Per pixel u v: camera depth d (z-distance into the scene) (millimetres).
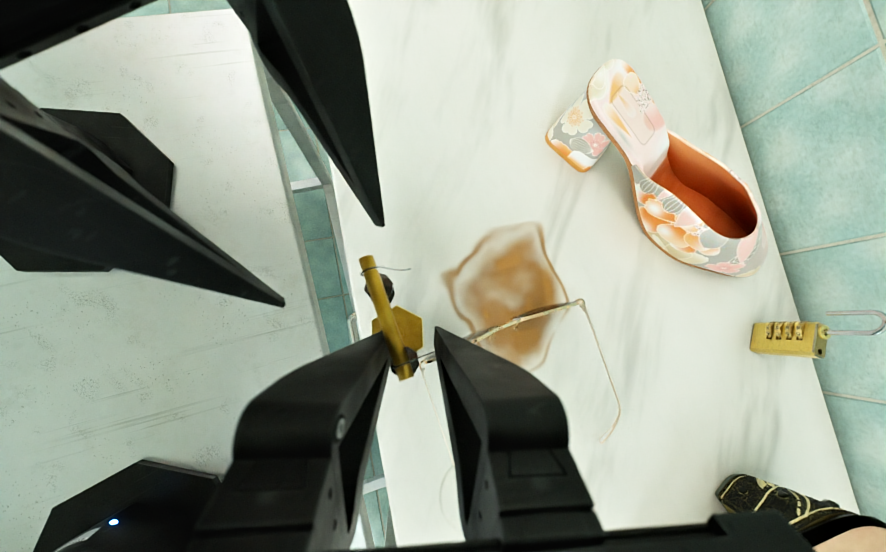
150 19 424
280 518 54
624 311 295
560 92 315
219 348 387
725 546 57
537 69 315
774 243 332
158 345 377
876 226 268
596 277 296
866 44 255
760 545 58
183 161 408
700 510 282
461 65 302
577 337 285
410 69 294
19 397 350
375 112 283
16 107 76
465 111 297
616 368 287
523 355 275
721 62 360
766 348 295
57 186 67
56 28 81
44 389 355
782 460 301
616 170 314
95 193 71
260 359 392
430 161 285
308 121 117
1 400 348
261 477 60
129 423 363
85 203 71
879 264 270
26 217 66
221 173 413
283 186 423
